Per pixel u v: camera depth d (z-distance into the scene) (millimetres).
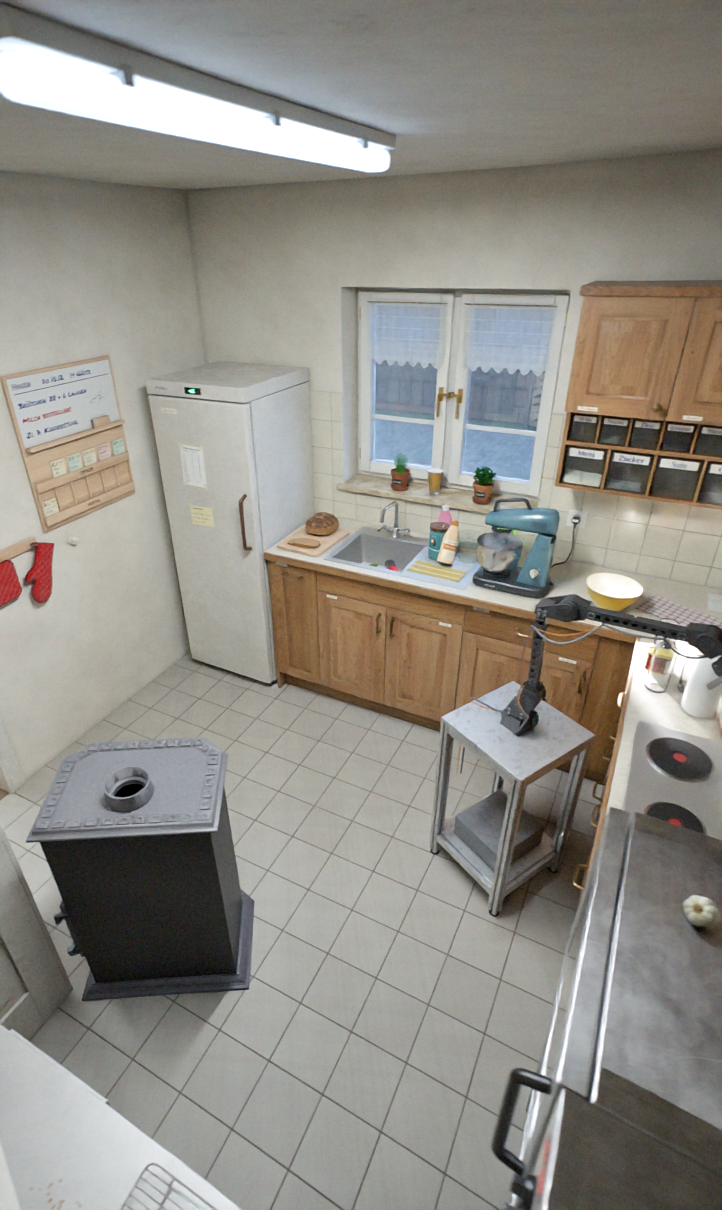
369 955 2345
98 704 3491
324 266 3033
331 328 3166
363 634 3256
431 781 3097
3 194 2406
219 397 2920
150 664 3808
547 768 2140
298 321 3232
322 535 3387
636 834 1176
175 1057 2066
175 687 3801
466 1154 1835
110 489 3188
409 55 995
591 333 2340
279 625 3517
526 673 2896
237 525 3243
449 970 2289
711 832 1680
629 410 2402
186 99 1061
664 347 2252
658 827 1189
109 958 2165
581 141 1902
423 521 3433
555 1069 914
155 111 1009
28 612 2938
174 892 1996
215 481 3173
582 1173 757
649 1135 788
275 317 3282
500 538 2957
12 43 819
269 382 3005
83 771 2020
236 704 3646
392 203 2760
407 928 2434
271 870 2674
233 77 1102
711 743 1974
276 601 3440
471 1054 2053
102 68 922
